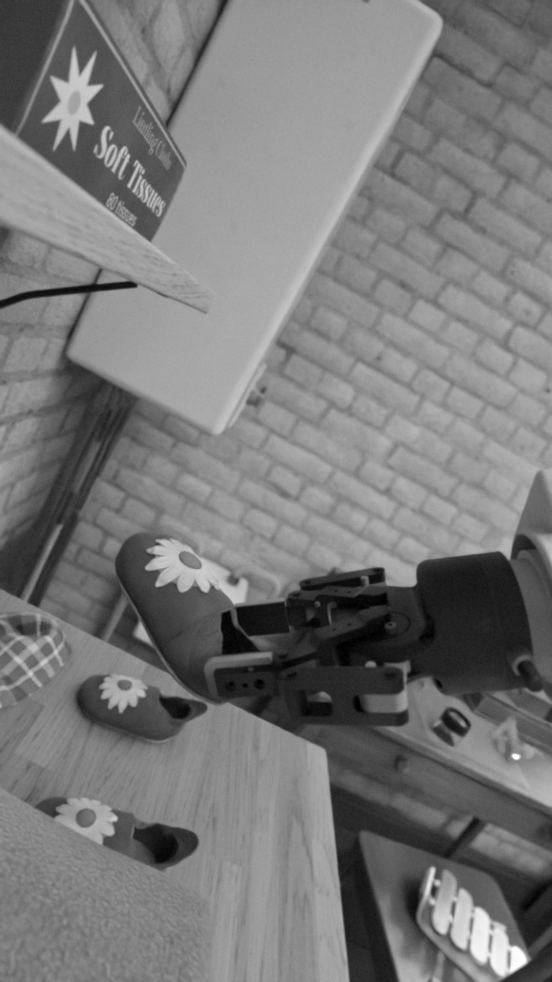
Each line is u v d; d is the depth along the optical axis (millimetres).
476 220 1396
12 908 201
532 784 1269
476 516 1591
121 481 1582
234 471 1571
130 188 346
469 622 263
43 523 972
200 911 251
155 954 215
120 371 844
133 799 498
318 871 531
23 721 512
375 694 241
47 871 224
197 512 1604
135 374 844
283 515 1598
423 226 1405
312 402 1518
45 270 669
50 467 1117
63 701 560
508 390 1497
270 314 819
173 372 842
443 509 1587
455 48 1300
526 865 1899
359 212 1397
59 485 952
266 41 731
